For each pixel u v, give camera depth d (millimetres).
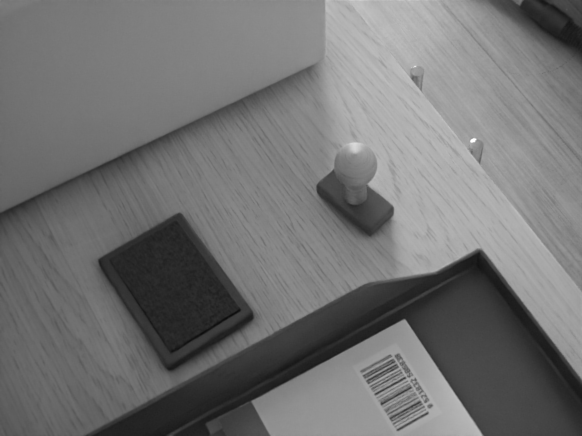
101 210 812
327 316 708
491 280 769
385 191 817
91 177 828
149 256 775
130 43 737
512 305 754
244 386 722
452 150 836
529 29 1815
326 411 716
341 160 753
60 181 810
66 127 767
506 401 723
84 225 806
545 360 738
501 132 1703
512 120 1715
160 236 784
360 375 729
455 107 1731
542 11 1778
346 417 714
